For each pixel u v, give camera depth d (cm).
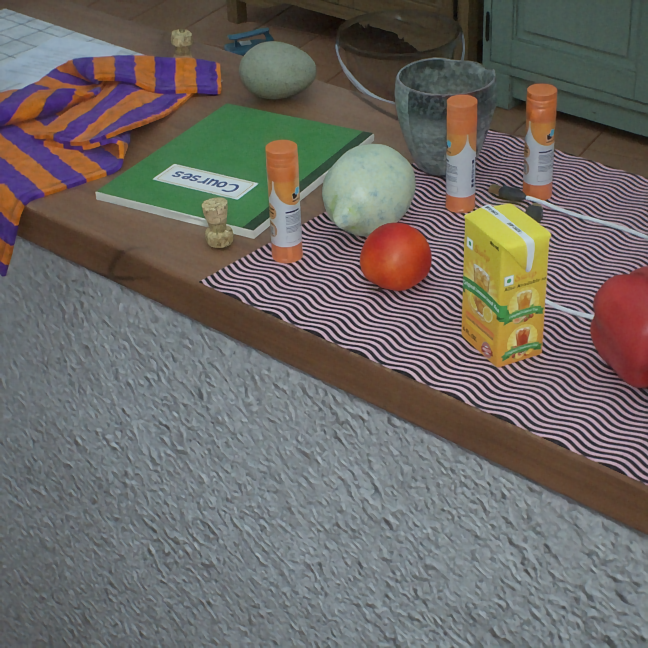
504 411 102.6
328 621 137.4
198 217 127.6
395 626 130.3
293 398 126.2
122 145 137.9
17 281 150.1
